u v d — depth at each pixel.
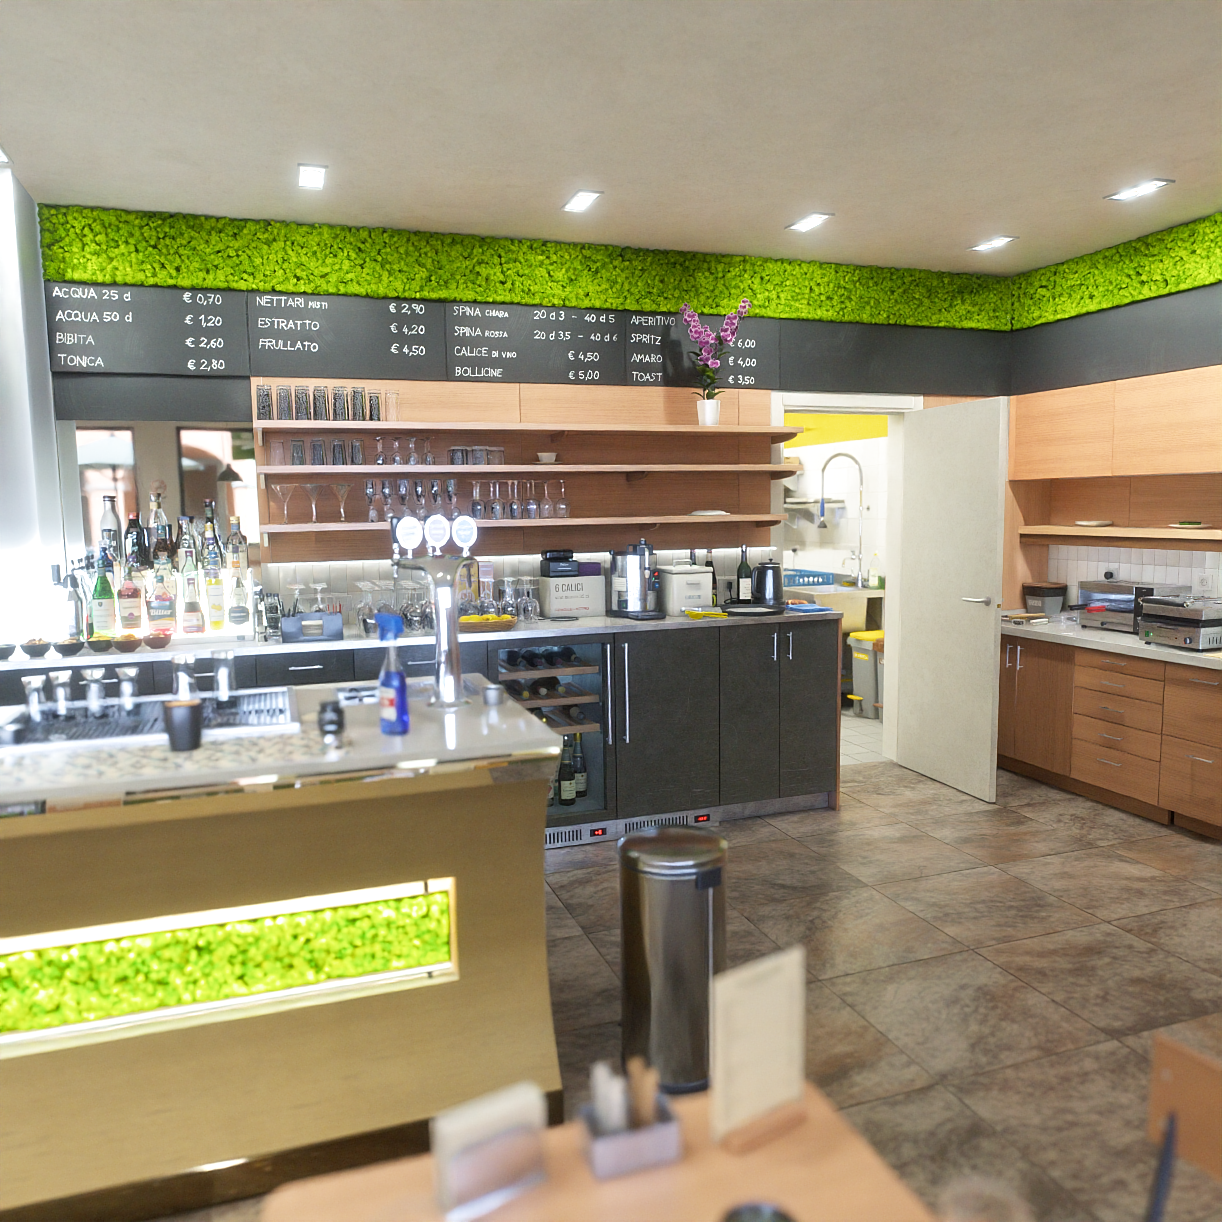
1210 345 4.407
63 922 2.077
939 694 5.220
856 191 3.952
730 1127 1.185
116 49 2.625
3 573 3.638
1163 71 2.865
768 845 4.343
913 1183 2.171
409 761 2.131
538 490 4.749
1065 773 4.999
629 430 4.588
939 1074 2.584
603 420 4.821
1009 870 3.999
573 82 2.889
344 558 4.479
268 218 4.183
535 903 2.442
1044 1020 2.841
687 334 4.915
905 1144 2.304
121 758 2.109
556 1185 1.117
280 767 2.042
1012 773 5.412
